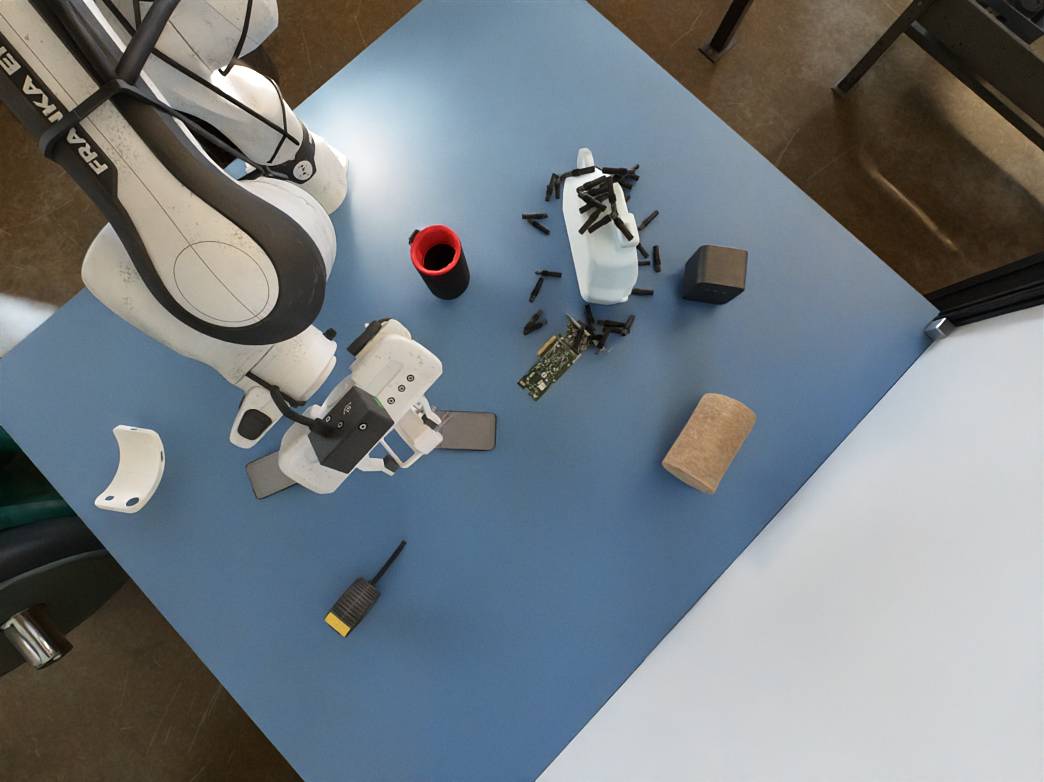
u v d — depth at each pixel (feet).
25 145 5.638
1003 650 1.188
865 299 2.672
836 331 2.646
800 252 2.707
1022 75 4.594
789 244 2.713
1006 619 1.239
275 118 2.064
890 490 1.968
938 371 2.372
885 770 1.185
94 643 4.905
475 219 2.724
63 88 0.643
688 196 2.749
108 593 4.300
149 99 0.676
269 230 0.792
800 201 2.748
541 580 2.462
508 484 2.526
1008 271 3.450
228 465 2.532
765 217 2.734
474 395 2.589
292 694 2.383
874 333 2.646
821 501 2.287
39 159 5.615
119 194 0.711
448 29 2.886
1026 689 1.090
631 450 2.553
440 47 2.869
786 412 2.584
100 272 0.951
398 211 2.728
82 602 4.039
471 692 2.388
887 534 1.792
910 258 5.504
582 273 2.461
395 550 2.478
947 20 4.722
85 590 3.924
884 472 2.088
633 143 2.791
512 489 2.523
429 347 2.623
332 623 2.201
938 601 1.424
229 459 2.536
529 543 2.486
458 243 2.235
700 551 2.485
